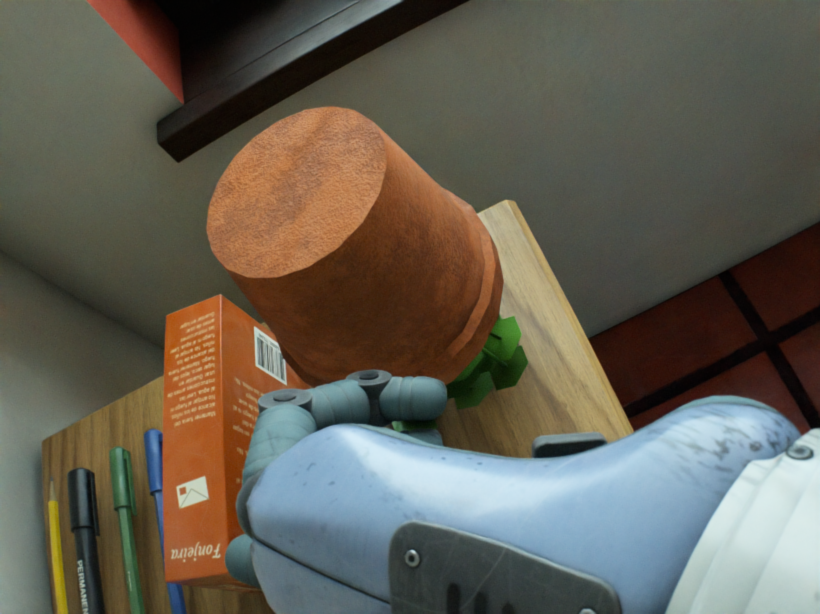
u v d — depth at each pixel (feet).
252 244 0.741
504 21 1.802
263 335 1.244
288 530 0.392
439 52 1.831
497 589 0.306
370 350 0.818
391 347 0.824
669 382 3.467
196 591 1.260
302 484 0.399
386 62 1.806
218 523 0.935
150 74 1.590
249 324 1.204
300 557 0.391
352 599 0.370
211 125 1.678
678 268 3.402
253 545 0.429
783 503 0.231
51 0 1.320
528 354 1.232
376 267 0.735
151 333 2.478
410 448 0.394
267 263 0.719
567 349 1.208
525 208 2.566
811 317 3.312
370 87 1.863
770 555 0.219
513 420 1.186
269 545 0.411
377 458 0.385
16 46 1.375
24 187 1.723
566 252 2.924
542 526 0.310
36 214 1.819
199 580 0.930
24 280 1.930
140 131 1.723
